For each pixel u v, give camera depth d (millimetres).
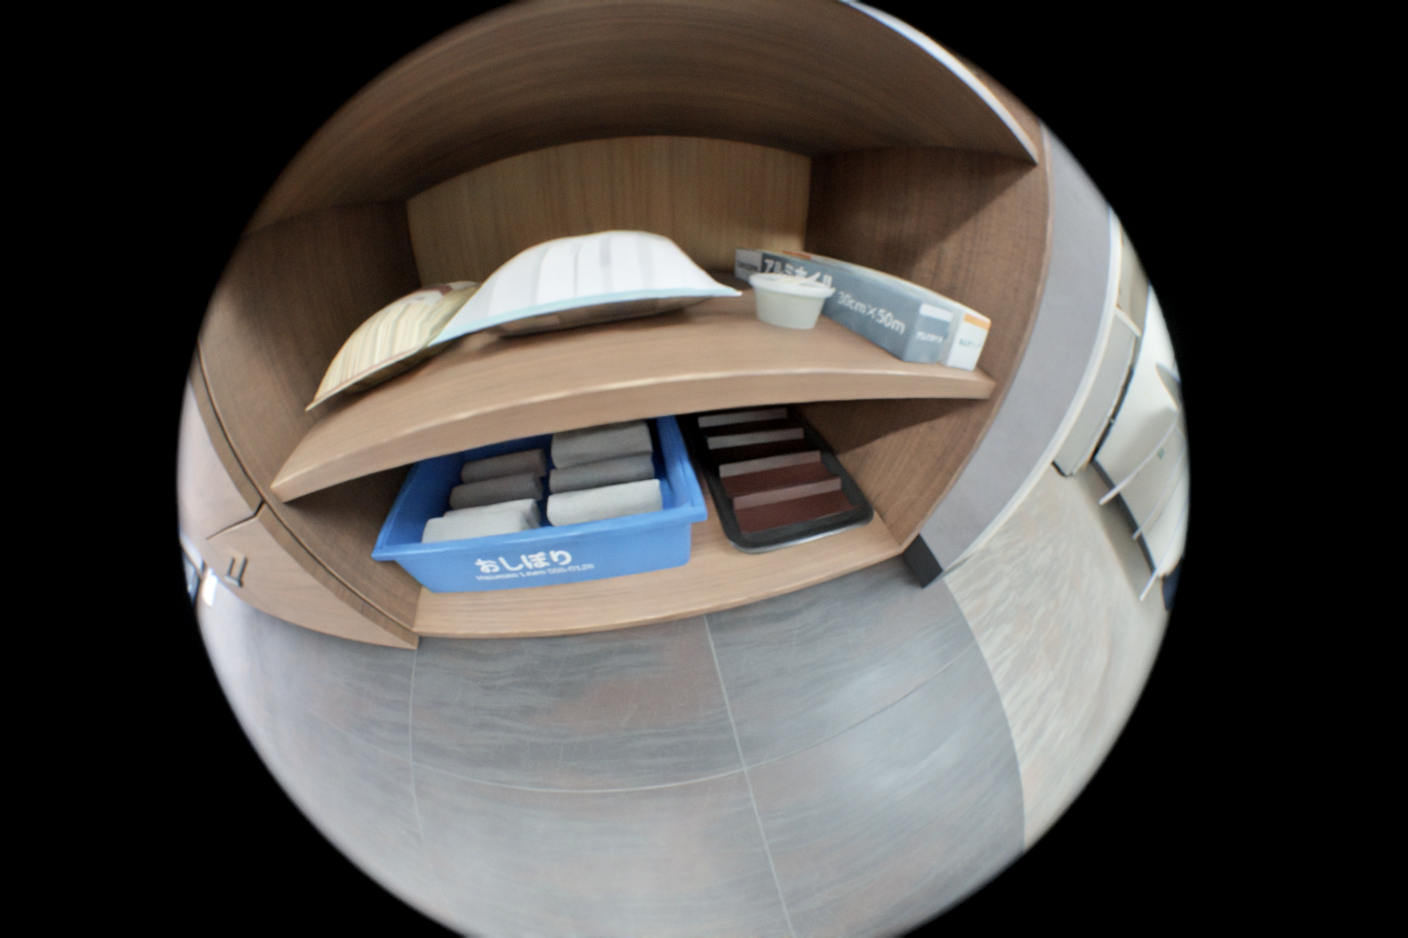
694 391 137
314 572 128
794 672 311
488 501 370
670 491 409
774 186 323
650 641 348
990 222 105
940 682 261
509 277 155
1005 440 217
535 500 398
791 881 107
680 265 170
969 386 168
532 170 247
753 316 209
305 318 103
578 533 243
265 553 85
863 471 404
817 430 512
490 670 301
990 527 263
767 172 305
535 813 174
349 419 134
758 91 113
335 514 170
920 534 376
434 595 292
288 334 85
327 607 160
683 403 140
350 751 126
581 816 182
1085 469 570
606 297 158
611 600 308
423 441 118
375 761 141
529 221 304
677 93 128
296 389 112
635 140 248
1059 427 141
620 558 298
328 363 153
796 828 166
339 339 163
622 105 145
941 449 258
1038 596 298
